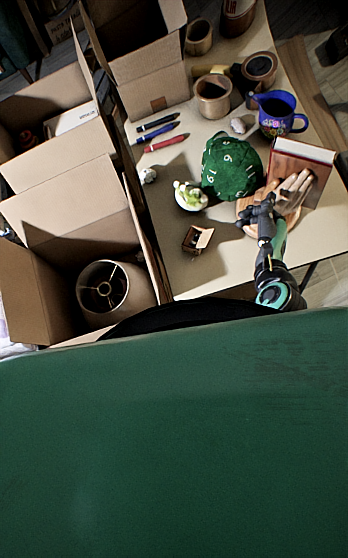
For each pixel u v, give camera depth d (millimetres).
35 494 77
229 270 935
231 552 63
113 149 1120
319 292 1529
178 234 994
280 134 903
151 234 1809
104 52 1091
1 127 1263
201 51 1060
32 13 2378
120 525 70
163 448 71
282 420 65
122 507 71
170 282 977
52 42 2239
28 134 1286
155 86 975
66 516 74
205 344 75
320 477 61
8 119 1265
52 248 1237
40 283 1200
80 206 1101
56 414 79
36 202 1079
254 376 68
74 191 1063
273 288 614
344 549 58
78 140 1086
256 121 981
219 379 70
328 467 61
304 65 1684
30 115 1279
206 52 1068
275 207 807
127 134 1099
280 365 67
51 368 84
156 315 160
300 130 894
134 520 70
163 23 964
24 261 1153
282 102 887
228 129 1002
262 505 63
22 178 1157
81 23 2174
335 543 58
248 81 964
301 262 885
